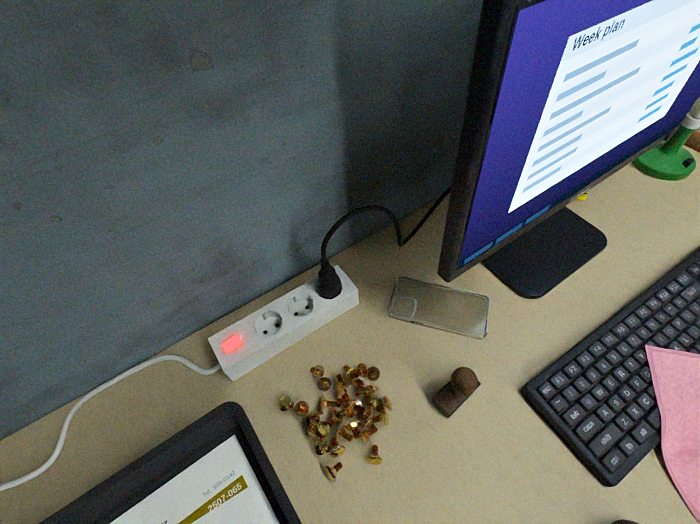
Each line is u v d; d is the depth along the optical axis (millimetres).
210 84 325
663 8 321
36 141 280
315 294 531
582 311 551
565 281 583
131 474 392
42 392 454
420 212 678
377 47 400
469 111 280
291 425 466
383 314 556
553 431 456
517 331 535
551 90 300
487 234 411
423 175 623
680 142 689
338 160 481
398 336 534
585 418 447
